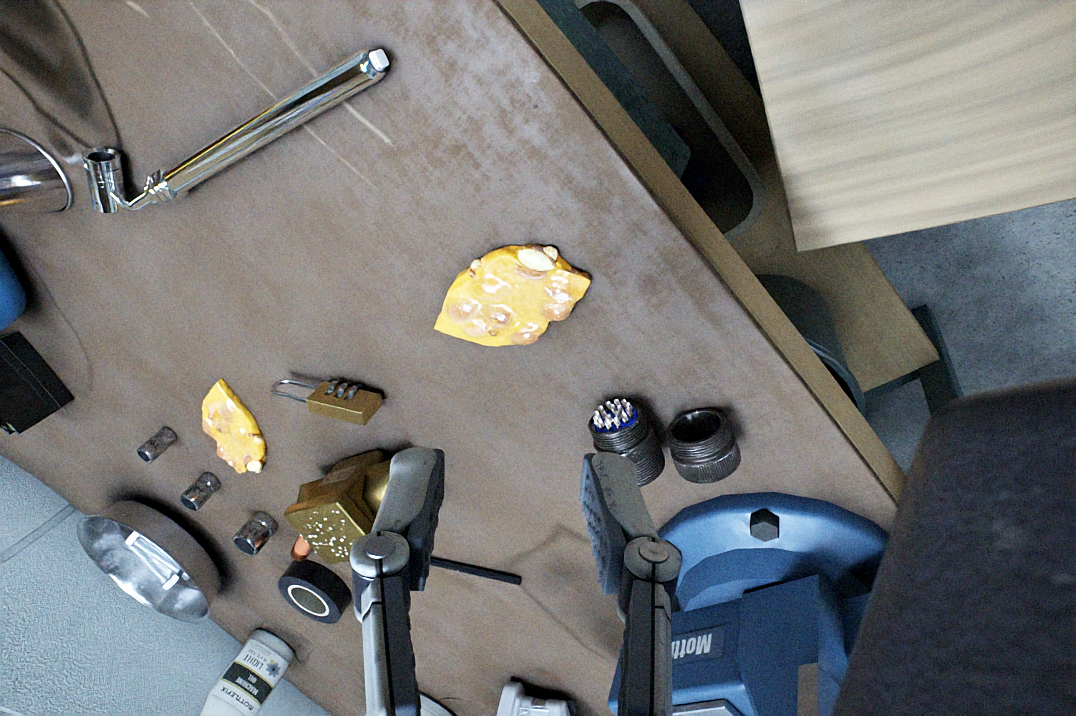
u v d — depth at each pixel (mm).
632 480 156
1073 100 327
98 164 329
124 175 352
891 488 308
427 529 138
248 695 596
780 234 943
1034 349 1078
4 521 611
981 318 1078
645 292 283
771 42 353
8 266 424
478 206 288
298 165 308
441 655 543
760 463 315
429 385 363
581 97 254
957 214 368
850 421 308
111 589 639
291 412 421
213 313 392
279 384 388
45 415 495
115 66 312
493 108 260
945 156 354
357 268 332
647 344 298
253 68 286
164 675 638
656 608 118
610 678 473
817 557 310
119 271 402
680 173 369
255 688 603
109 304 426
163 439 479
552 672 496
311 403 368
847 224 394
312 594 550
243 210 336
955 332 1107
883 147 362
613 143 254
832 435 292
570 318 305
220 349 410
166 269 384
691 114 889
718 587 322
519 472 379
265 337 388
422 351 350
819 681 235
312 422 419
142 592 618
